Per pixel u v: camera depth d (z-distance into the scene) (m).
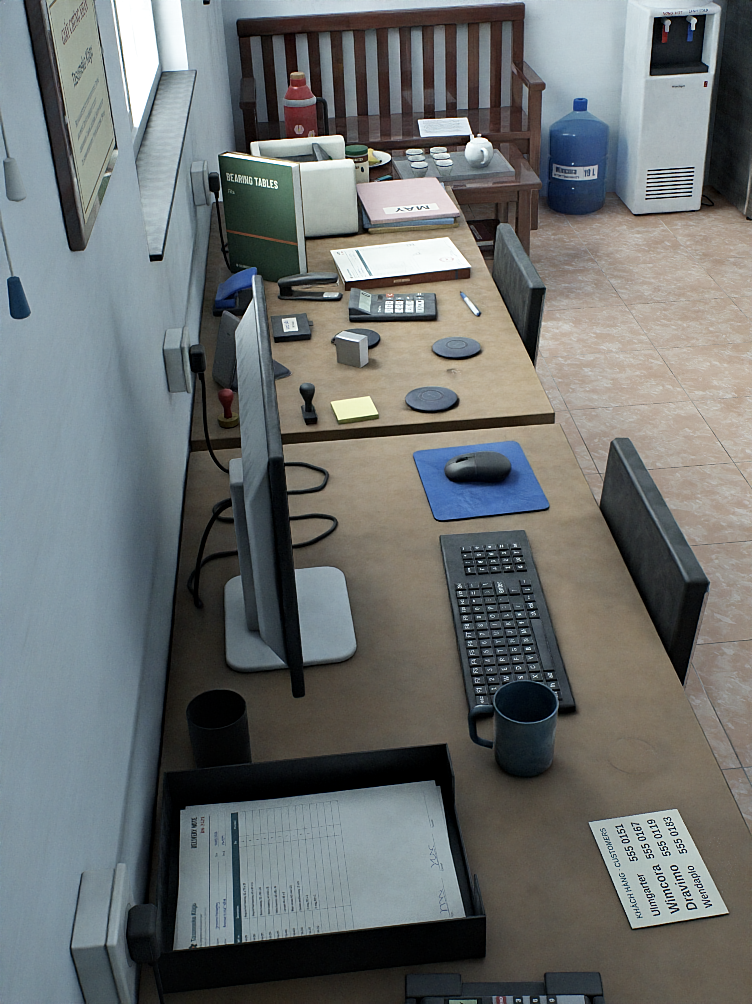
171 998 1.188
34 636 0.904
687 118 5.109
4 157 0.932
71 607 1.047
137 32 2.823
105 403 1.311
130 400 1.501
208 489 2.020
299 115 4.499
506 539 1.830
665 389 3.898
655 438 3.625
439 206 3.124
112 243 1.457
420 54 5.248
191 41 3.102
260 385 1.452
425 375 2.358
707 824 1.350
